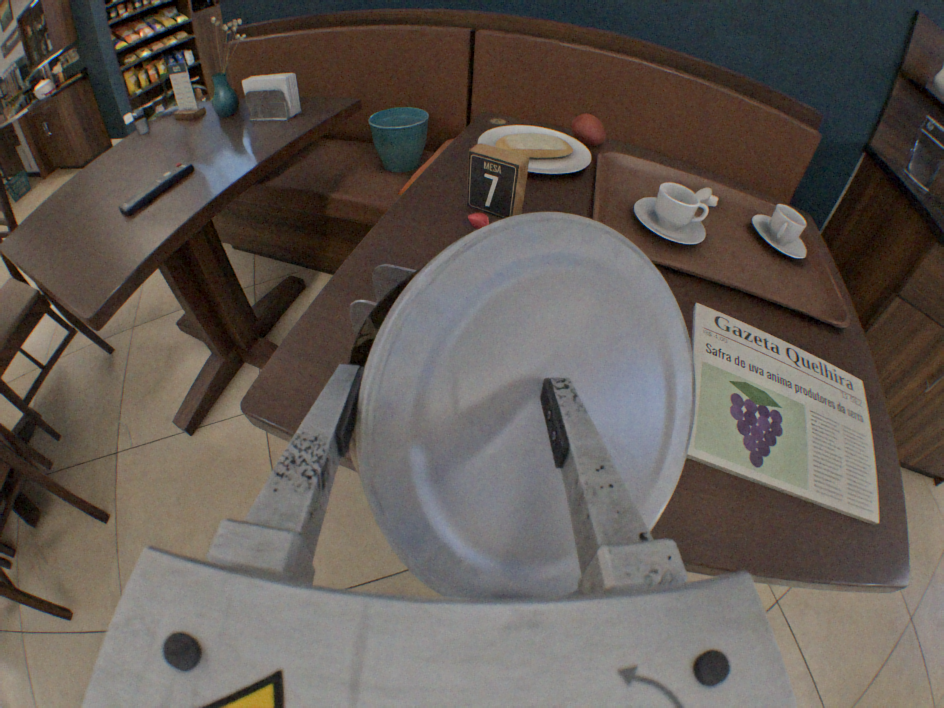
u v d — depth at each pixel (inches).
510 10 36.19
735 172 37.55
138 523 35.35
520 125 27.67
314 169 47.02
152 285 59.07
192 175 24.92
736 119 33.04
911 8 12.63
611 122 39.55
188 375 48.35
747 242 21.57
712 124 34.76
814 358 15.88
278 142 27.50
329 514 39.14
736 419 13.78
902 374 29.08
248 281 59.59
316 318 16.40
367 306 12.96
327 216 48.37
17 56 70.29
